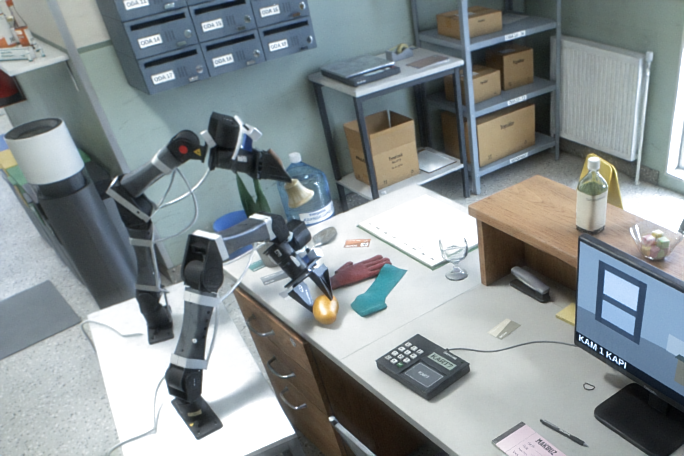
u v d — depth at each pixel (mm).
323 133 3473
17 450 2502
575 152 4331
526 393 1575
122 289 2910
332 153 3516
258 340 2171
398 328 1767
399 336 1739
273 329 1964
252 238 1578
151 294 1793
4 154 3139
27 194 2802
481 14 3392
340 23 3202
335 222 2193
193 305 1502
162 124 2867
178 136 1517
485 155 3872
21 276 3437
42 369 2857
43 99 3371
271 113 3208
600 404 1524
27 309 3194
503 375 1622
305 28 2851
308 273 1729
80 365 2869
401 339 1730
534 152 4097
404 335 1742
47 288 3327
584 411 1529
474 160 3773
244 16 2639
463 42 3291
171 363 1534
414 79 3219
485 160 3894
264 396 1677
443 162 3762
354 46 3324
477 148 3740
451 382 1586
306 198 1735
